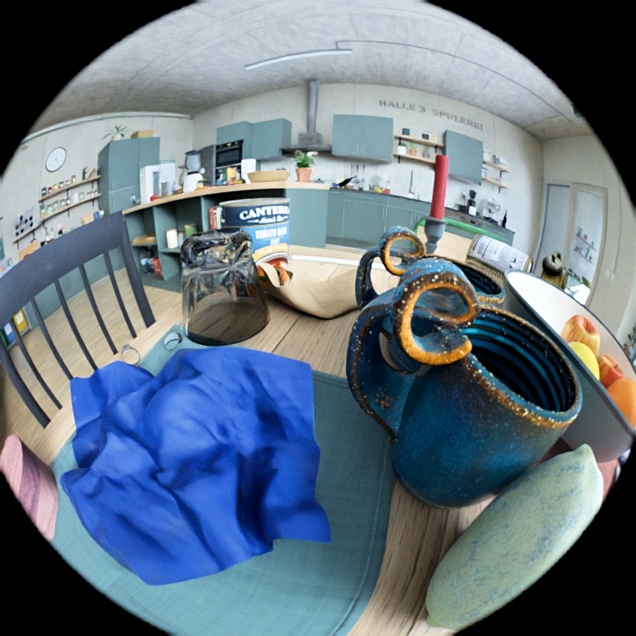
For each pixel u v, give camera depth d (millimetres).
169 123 2576
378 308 83
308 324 229
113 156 1634
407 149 2575
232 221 231
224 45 798
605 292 734
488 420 51
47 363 890
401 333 71
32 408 123
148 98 1454
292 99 2539
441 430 68
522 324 90
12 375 88
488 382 52
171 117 2515
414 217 2674
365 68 1529
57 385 778
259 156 3051
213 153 2917
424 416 79
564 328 147
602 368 63
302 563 60
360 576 52
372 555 62
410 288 67
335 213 3028
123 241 337
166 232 1721
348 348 97
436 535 66
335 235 3207
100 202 2050
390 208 2730
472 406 57
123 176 2011
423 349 70
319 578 52
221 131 2686
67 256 217
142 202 1633
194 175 1351
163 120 2396
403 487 92
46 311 1417
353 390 106
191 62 960
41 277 165
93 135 1223
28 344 967
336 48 1085
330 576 53
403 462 88
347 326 229
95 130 1188
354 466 110
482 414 53
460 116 1831
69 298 1818
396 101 2105
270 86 2274
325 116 2632
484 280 157
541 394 74
